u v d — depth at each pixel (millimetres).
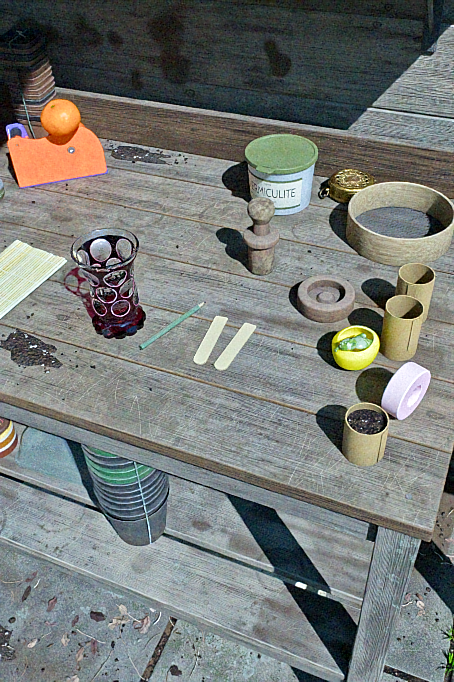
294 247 1125
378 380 901
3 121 1509
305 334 972
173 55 1275
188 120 1315
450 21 1050
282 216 1192
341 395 885
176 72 1296
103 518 1343
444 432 835
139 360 947
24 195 1279
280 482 793
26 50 1259
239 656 1433
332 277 1020
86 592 1550
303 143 1184
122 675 1415
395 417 834
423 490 776
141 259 1118
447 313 992
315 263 1091
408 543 787
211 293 1048
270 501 864
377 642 977
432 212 1160
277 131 1255
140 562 1271
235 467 811
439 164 1173
